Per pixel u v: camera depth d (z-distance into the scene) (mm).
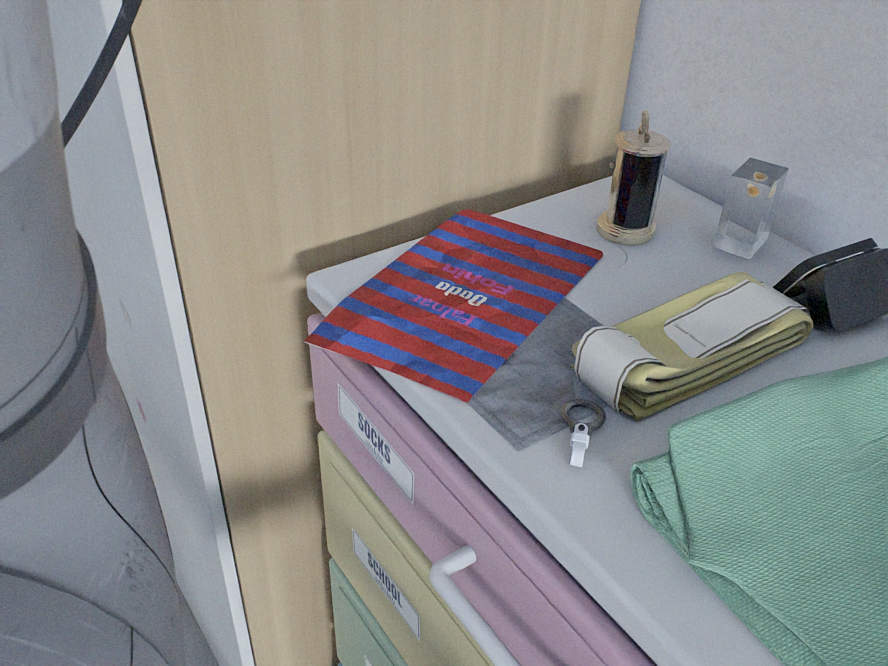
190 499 1033
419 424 676
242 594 1052
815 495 553
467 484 627
